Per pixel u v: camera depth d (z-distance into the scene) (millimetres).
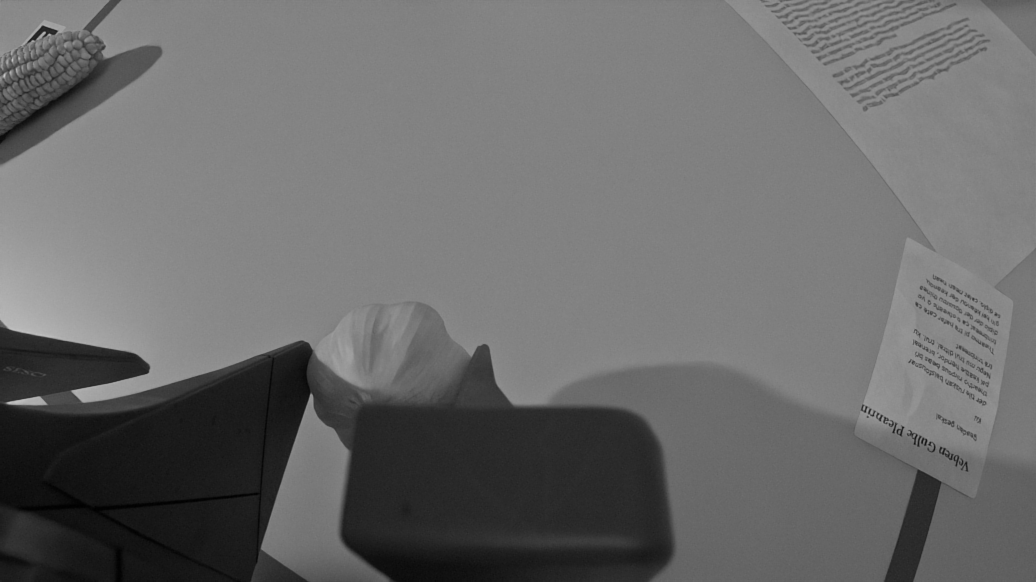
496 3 270
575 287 210
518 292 211
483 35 261
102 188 240
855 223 216
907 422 183
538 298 209
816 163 228
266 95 254
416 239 220
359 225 224
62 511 59
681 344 201
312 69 259
